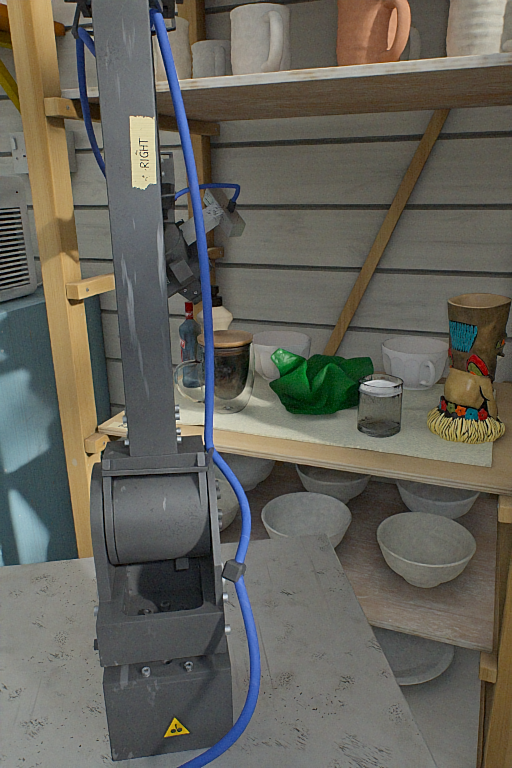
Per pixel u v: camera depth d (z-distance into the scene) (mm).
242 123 1205
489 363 842
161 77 841
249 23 790
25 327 1232
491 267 1119
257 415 979
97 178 1360
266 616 549
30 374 1259
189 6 1133
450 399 874
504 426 876
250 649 378
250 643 379
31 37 767
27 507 1290
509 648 782
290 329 1301
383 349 1077
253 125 1199
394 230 1162
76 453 954
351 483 1121
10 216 1252
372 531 1094
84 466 956
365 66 663
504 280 1118
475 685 1062
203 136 1206
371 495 1217
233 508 1042
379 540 942
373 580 962
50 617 554
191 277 924
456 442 866
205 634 406
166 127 1033
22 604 571
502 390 1080
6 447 1215
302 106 942
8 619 552
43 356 1290
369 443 867
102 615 401
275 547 651
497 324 825
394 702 457
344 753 418
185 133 405
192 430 935
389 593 931
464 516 1136
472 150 1072
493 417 870
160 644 403
